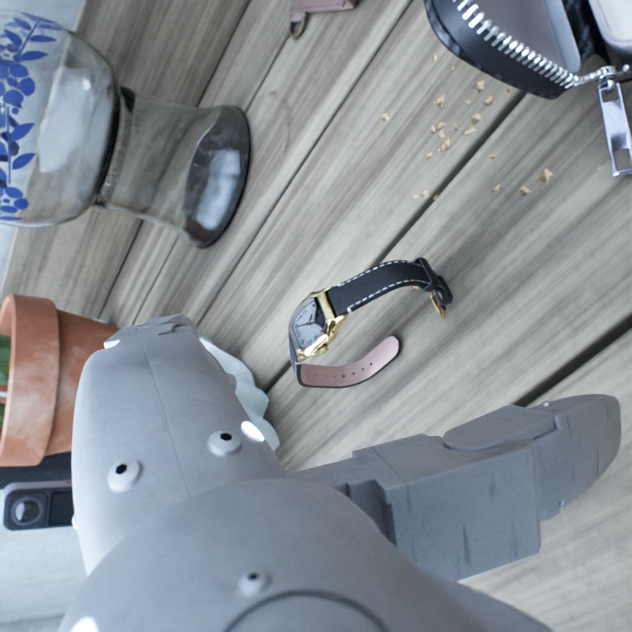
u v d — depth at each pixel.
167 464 0.090
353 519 0.069
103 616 0.057
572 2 0.191
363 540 0.062
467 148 0.247
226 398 0.108
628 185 0.185
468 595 0.058
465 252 0.241
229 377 0.134
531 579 0.197
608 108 0.179
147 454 0.092
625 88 0.188
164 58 0.466
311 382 0.265
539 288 0.210
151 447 0.093
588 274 0.194
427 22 0.275
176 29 0.449
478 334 0.231
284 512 0.067
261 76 0.418
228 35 0.468
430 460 0.110
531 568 0.197
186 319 0.222
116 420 0.098
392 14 0.299
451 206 0.251
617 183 0.188
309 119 0.356
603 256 0.190
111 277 0.656
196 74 0.488
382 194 0.289
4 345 0.421
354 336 0.296
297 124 0.367
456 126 0.252
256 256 0.390
